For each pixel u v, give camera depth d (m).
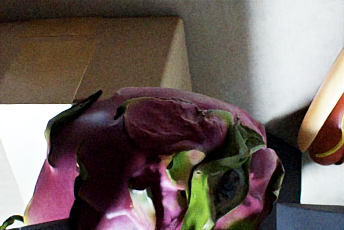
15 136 0.400
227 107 0.211
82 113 0.229
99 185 0.202
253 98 0.471
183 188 0.189
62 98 0.383
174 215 0.193
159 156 0.189
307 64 0.448
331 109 0.429
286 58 0.447
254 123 0.225
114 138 0.202
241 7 0.429
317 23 0.427
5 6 0.453
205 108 0.205
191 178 0.190
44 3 0.448
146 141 0.194
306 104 0.468
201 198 0.183
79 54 0.415
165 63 0.399
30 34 0.440
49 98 0.385
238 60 0.454
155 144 0.192
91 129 0.215
